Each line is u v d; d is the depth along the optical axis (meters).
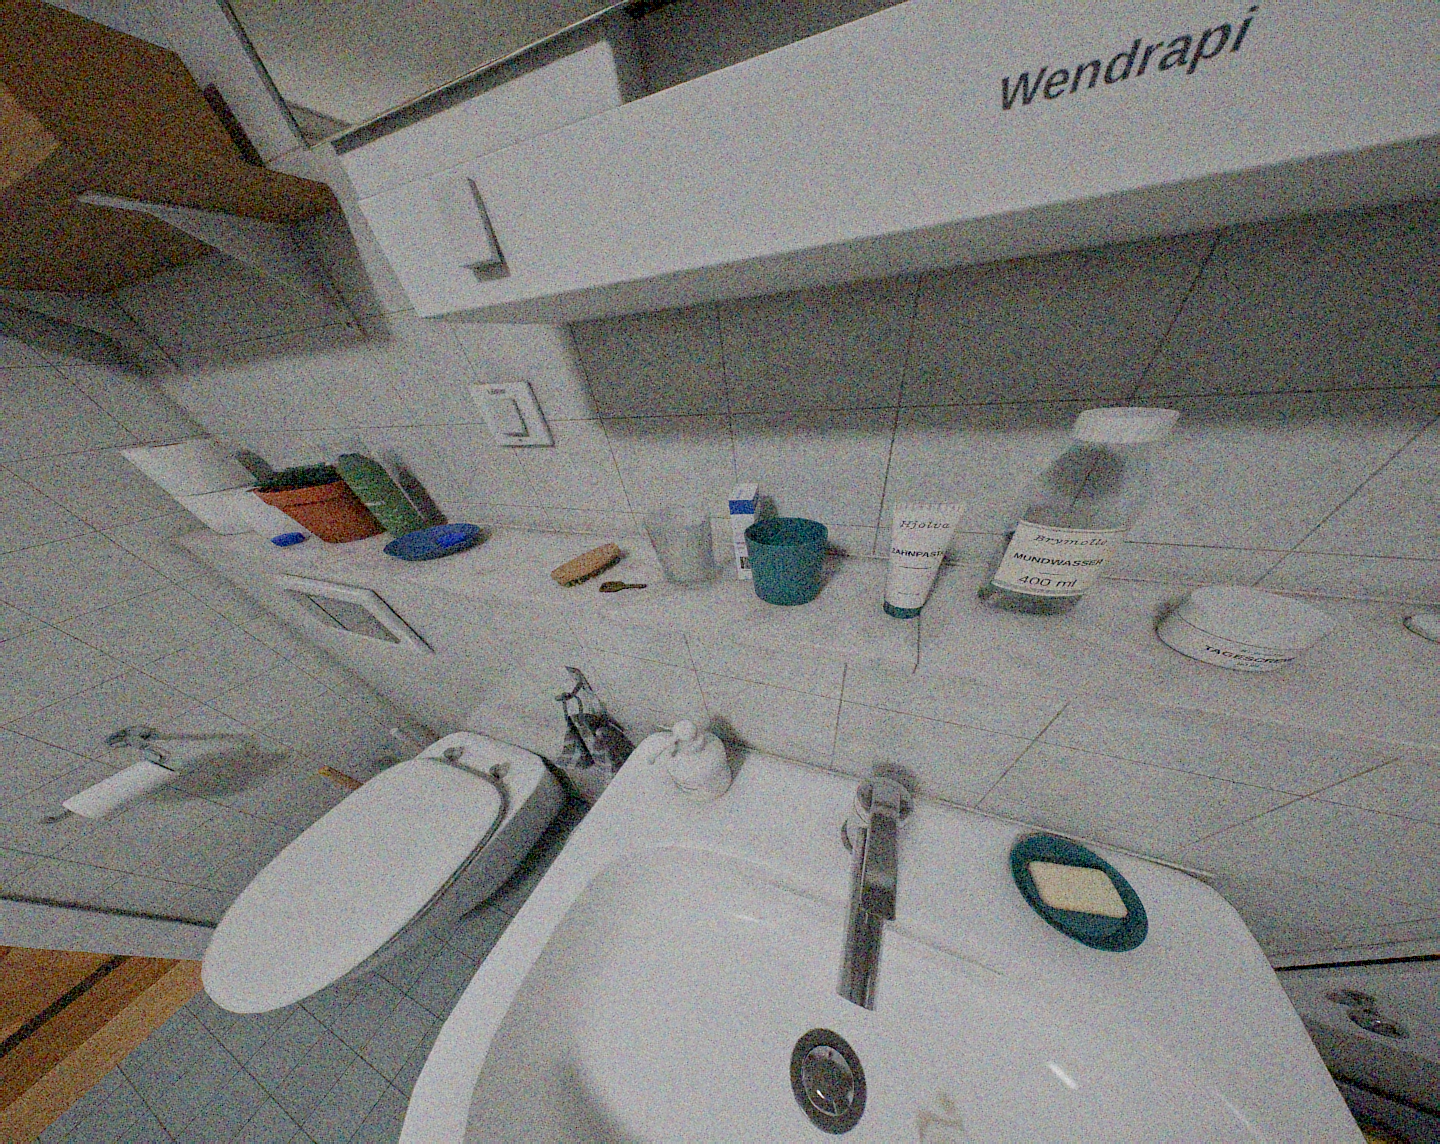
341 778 1.018
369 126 0.207
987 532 0.393
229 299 0.517
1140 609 0.338
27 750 0.667
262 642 0.903
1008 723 0.327
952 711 0.341
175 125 0.332
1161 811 0.339
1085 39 0.124
